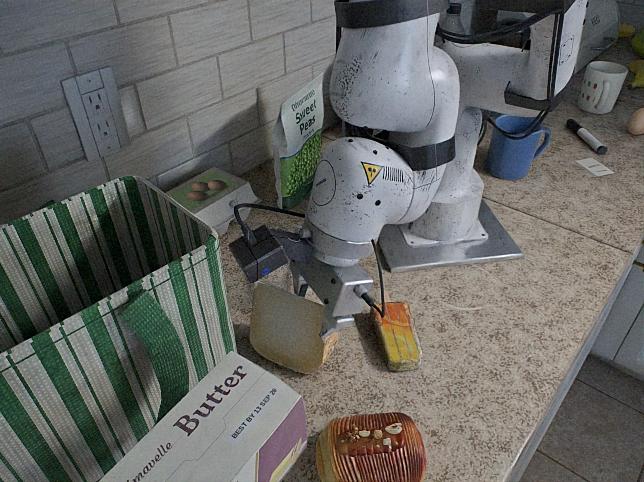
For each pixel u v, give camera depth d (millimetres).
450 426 542
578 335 640
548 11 444
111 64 672
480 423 544
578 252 768
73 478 404
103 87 672
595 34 1383
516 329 648
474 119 677
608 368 1711
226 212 779
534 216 846
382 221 486
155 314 375
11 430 342
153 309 372
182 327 421
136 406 421
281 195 841
